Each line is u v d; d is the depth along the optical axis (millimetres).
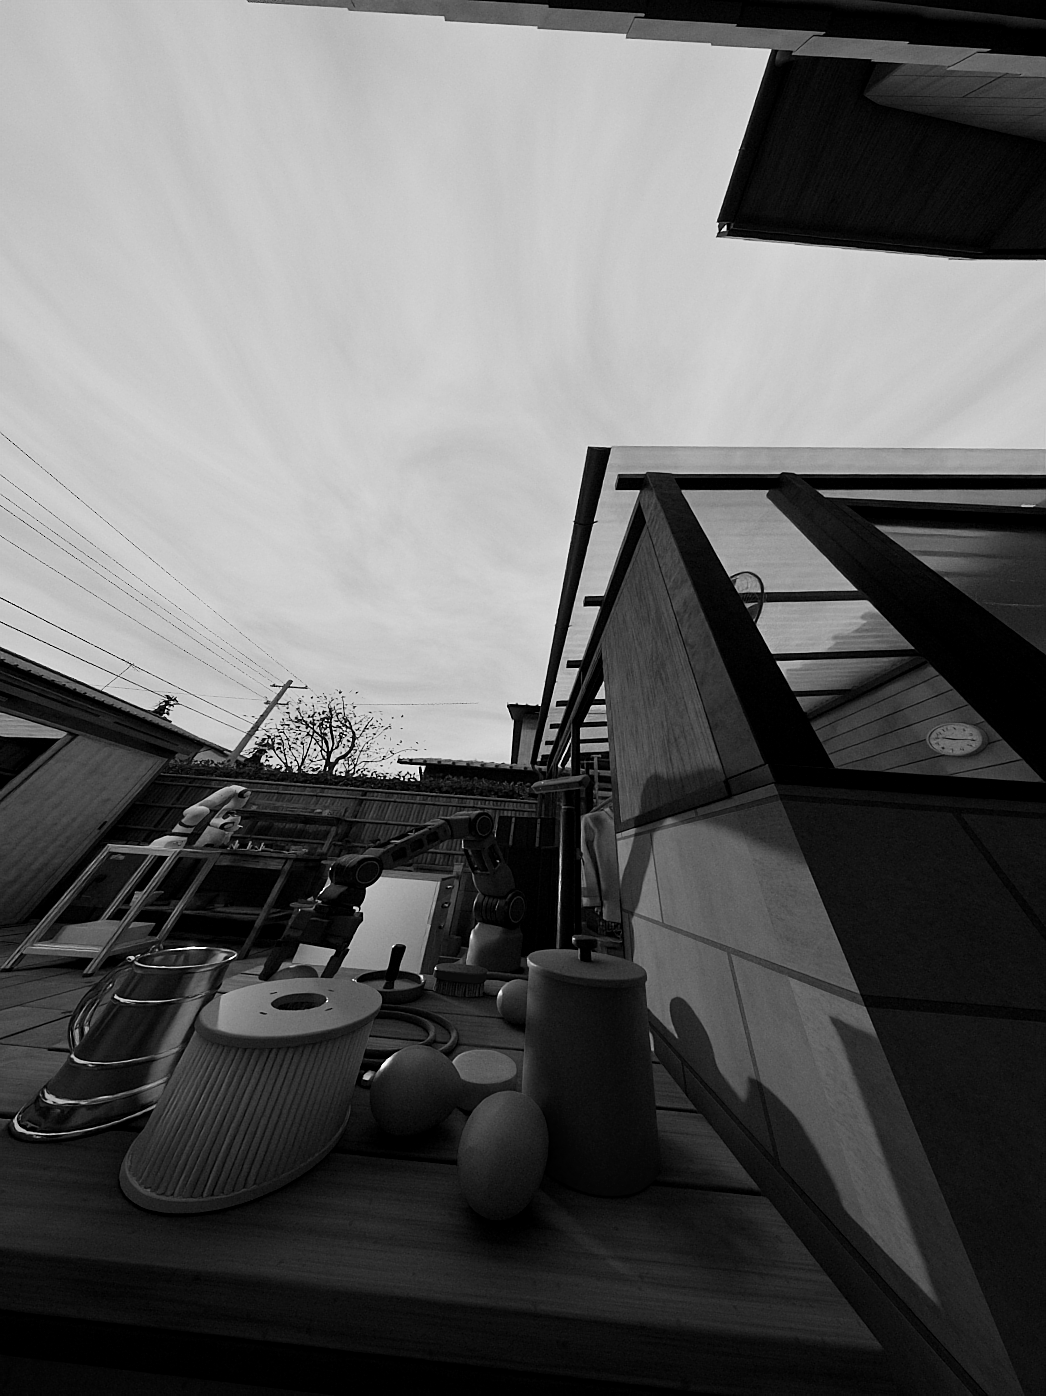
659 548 823
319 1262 182
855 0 791
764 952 347
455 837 808
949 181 2269
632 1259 195
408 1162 247
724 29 835
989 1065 229
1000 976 260
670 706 650
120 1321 166
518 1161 216
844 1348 165
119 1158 232
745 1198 239
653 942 605
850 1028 255
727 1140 368
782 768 369
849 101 1862
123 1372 171
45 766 2776
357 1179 231
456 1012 501
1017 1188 197
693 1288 184
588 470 1032
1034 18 823
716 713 488
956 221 2467
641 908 677
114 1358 160
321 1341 164
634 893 723
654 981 584
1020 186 2407
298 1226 199
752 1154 333
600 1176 236
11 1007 1457
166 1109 233
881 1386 160
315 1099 249
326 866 3261
